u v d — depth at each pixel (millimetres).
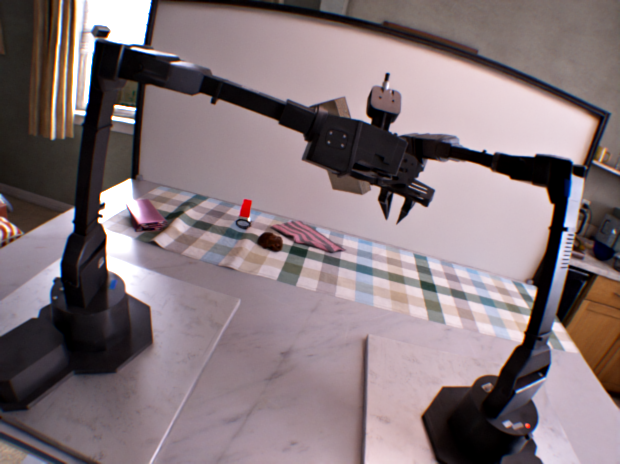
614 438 529
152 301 625
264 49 953
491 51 1702
